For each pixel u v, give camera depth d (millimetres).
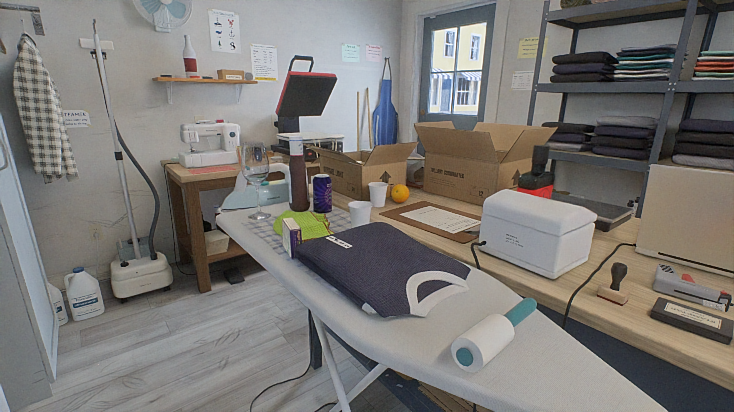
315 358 1698
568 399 451
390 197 1337
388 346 542
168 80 2311
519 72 2740
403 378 1274
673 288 683
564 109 2517
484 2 2909
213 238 2433
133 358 1773
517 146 1144
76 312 2040
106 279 2518
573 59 2070
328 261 710
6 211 1346
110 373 1676
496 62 2856
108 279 2507
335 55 3228
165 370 1699
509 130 1445
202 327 2015
